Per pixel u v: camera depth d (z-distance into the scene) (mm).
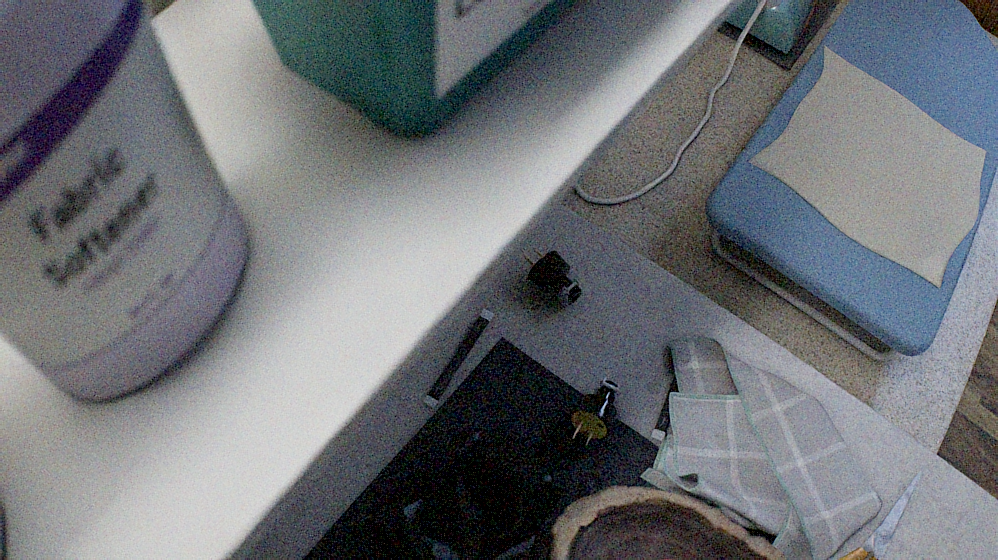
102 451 286
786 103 894
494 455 641
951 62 945
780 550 619
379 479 680
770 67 1059
